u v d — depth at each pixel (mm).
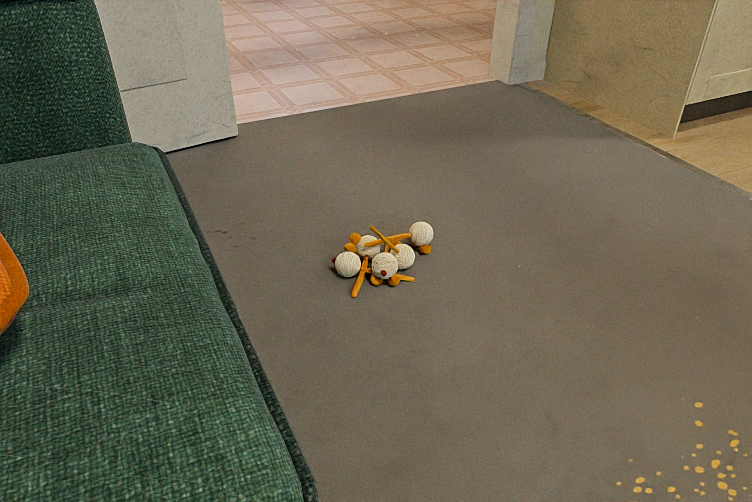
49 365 391
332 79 2166
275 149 1669
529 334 1047
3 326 353
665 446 855
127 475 331
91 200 578
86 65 684
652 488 799
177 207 601
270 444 363
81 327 424
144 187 618
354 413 900
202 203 1417
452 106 1952
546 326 1065
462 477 810
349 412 901
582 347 1021
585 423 887
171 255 518
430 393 933
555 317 1086
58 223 541
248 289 1146
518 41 2042
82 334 418
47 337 415
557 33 2063
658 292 1149
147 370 394
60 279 473
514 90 2084
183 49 1516
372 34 2678
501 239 1298
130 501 321
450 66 2303
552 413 902
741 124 1845
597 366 985
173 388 385
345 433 869
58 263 492
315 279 1174
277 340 1030
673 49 1675
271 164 1591
